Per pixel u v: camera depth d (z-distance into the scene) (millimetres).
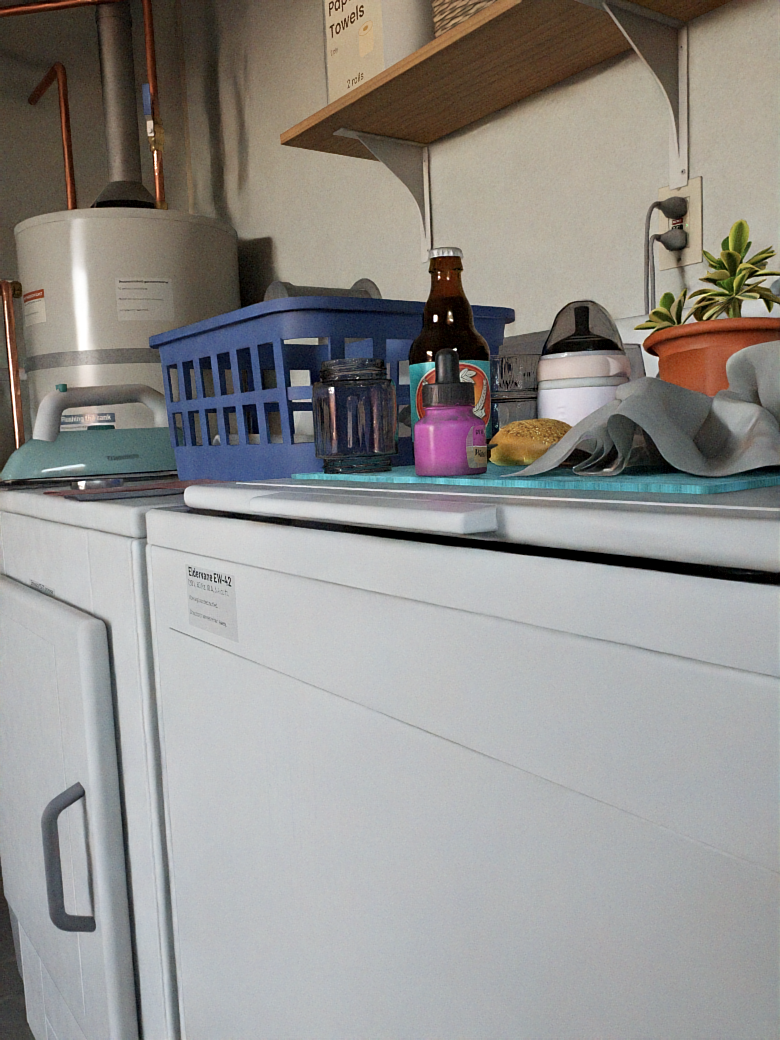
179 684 752
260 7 2086
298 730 585
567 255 1396
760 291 710
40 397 1981
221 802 703
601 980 382
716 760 325
